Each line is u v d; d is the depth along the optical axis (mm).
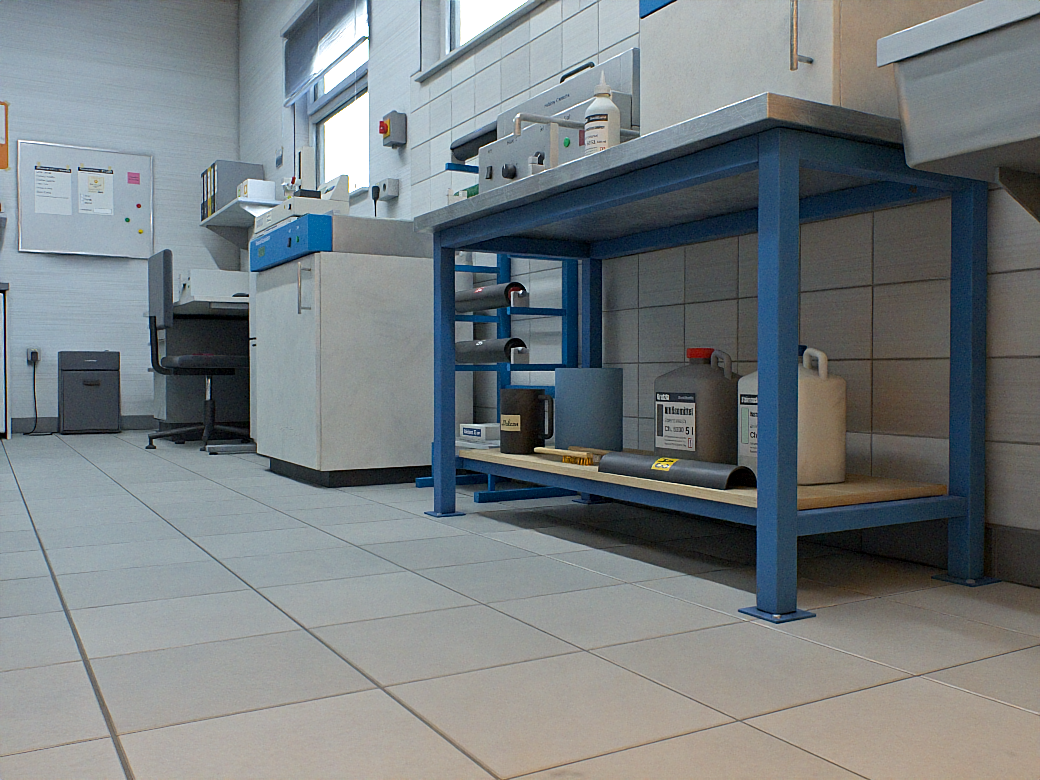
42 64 5955
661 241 2434
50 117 5983
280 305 3394
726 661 1235
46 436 5632
